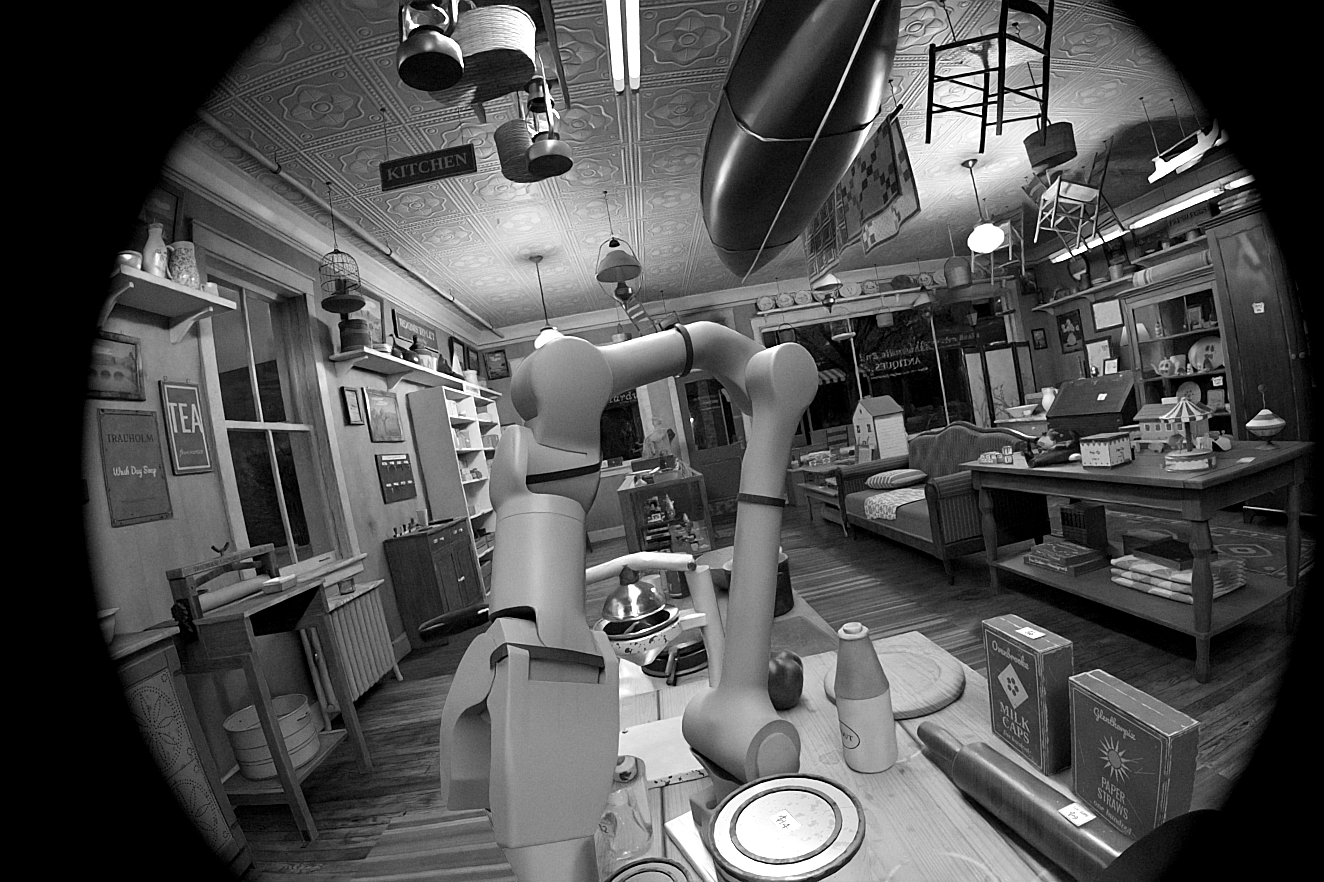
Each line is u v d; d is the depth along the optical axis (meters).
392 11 1.860
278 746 1.694
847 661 0.584
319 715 2.712
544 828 0.284
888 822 0.499
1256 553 2.551
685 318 7.486
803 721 0.717
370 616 3.143
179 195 2.097
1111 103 3.477
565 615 0.345
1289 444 1.707
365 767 2.192
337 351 3.654
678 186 4.078
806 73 1.888
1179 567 1.938
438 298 5.498
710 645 0.684
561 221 4.301
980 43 2.094
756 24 1.922
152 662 1.360
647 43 2.432
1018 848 0.426
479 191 3.536
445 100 1.418
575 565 0.368
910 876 0.427
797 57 1.834
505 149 1.806
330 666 2.161
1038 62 2.938
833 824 0.360
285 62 1.913
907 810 0.509
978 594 3.038
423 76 1.114
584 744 0.315
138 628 1.695
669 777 0.627
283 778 1.699
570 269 5.473
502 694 0.295
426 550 3.898
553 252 4.928
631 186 3.934
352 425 3.718
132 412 1.836
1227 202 2.732
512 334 7.262
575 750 0.309
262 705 1.683
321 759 1.957
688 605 1.845
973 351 6.036
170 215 2.062
